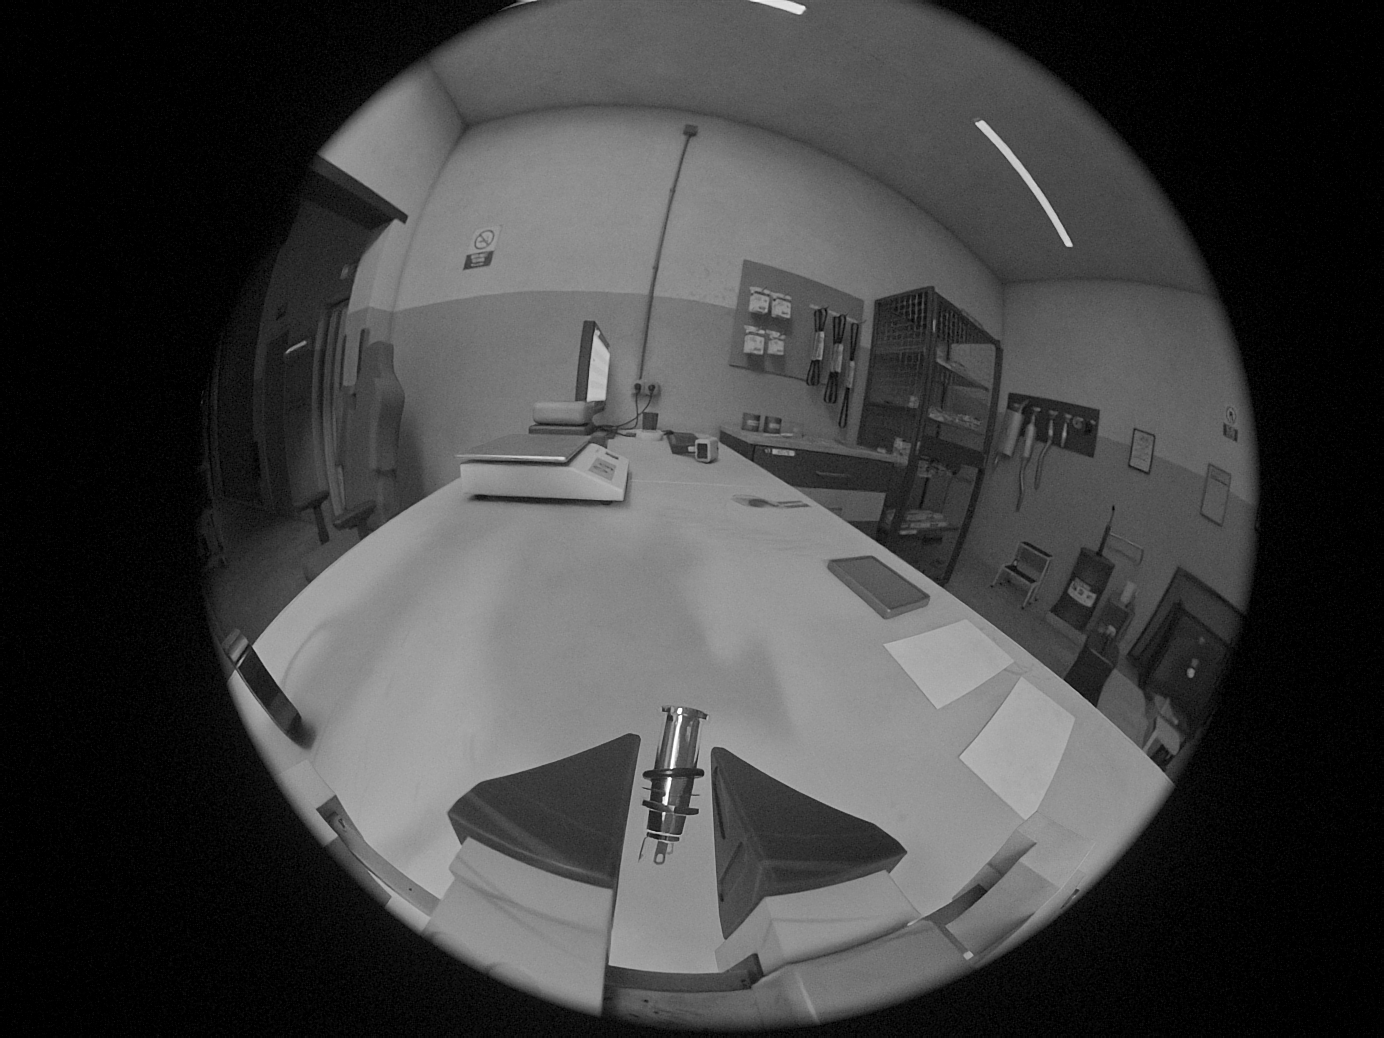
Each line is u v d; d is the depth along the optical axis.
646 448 1.006
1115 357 0.914
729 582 0.307
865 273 1.598
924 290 1.259
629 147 0.954
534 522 0.363
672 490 0.586
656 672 0.182
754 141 1.092
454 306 1.032
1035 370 1.841
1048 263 1.157
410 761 0.056
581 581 0.266
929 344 1.307
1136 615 0.722
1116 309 0.724
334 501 1.203
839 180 1.305
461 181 0.675
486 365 1.220
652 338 1.444
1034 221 0.837
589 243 1.164
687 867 0.064
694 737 0.066
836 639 0.234
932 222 1.548
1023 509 2.107
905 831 0.072
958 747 0.117
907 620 0.261
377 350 0.648
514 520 0.357
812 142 1.113
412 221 0.618
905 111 0.548
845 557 0.393
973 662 0.192
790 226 1.387
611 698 0.154
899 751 0.125
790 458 1.312
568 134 0.784
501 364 1.248
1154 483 0.689
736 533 0.430
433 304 0.970
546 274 1.159
